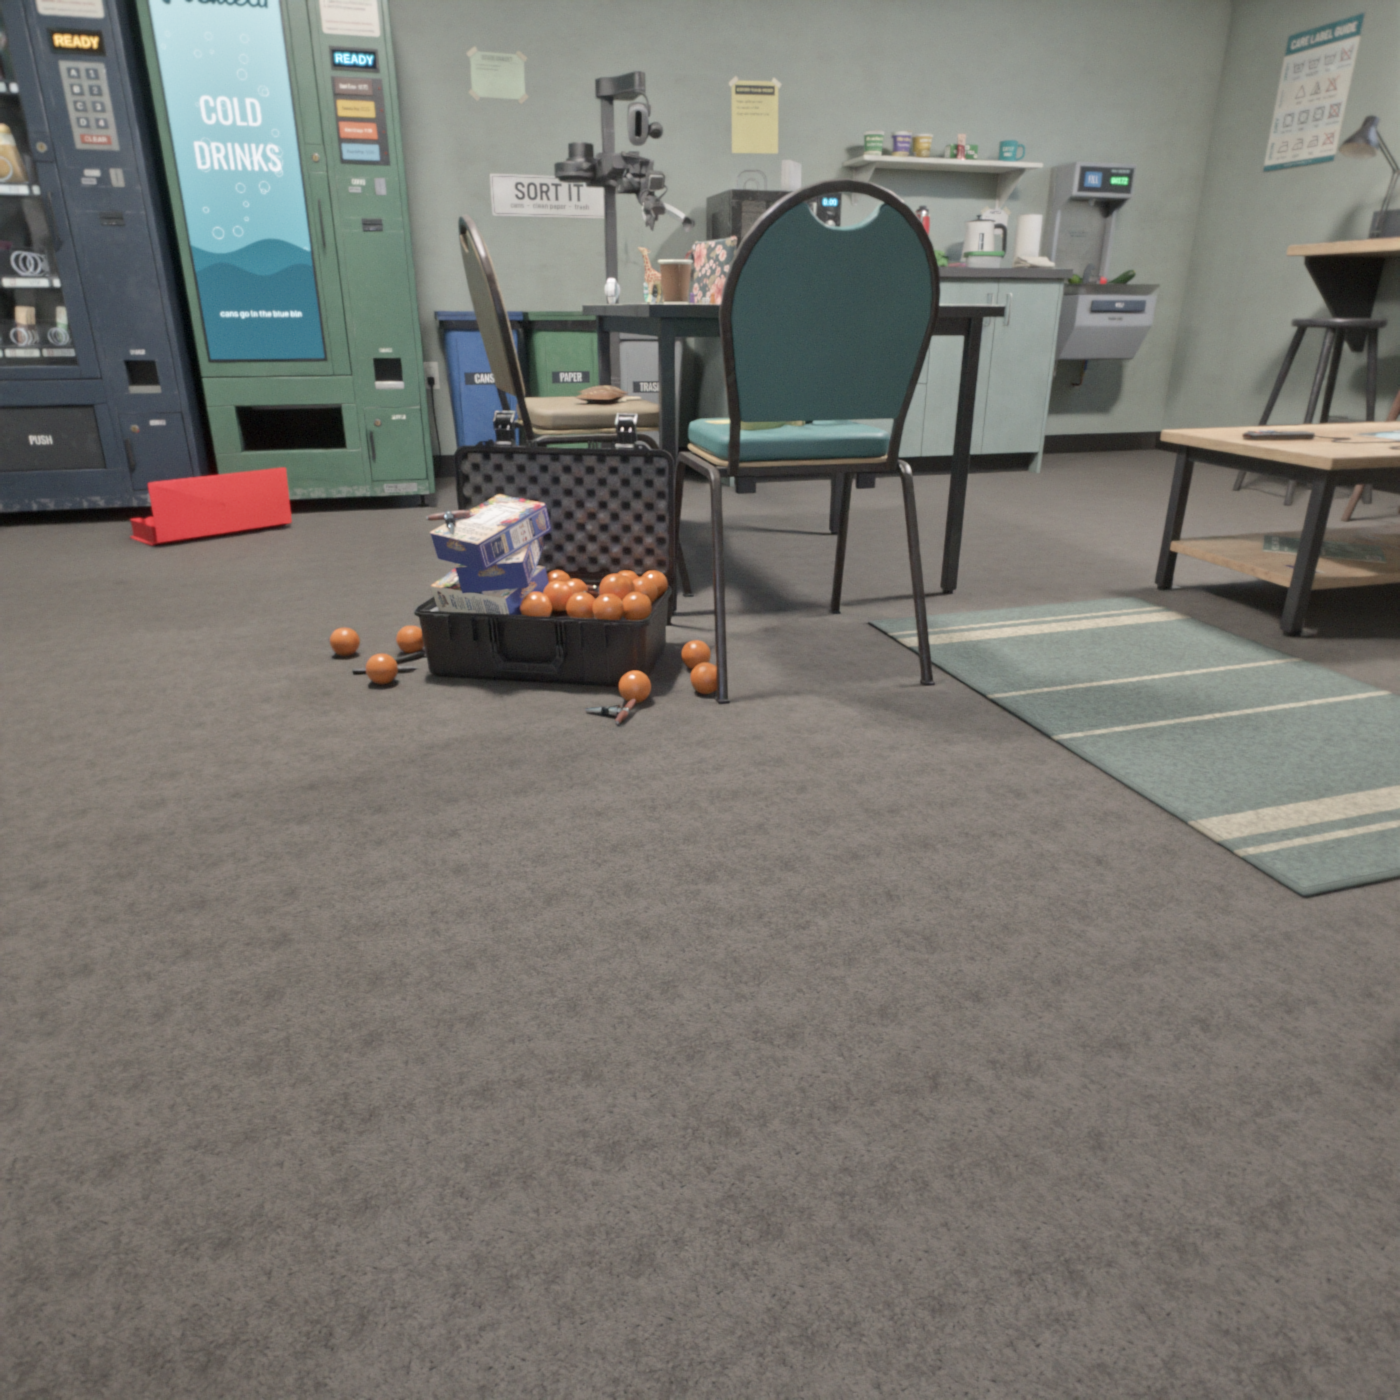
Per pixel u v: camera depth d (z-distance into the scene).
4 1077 1.008
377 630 2.410
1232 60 4.841
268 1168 0.903
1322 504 2.255
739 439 1.916
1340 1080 1.009
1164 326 5.324
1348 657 2.242
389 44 3.299
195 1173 0.897
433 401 4.444
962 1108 0.973
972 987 1.146
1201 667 2.159
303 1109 0.969
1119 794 1.604
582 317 4.158
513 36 4.053
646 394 4.370
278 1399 0.712
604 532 2.240
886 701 1.982
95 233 3.265
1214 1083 1.005
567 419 2.472
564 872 1.378
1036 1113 0.967
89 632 2.389
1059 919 1.275
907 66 4.505
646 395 4.371
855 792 1.608
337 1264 0.812
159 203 3.391
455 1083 1.002
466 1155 0.917
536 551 2.108
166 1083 1.001
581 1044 1.056
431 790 1.611
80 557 3.105
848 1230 0.843
